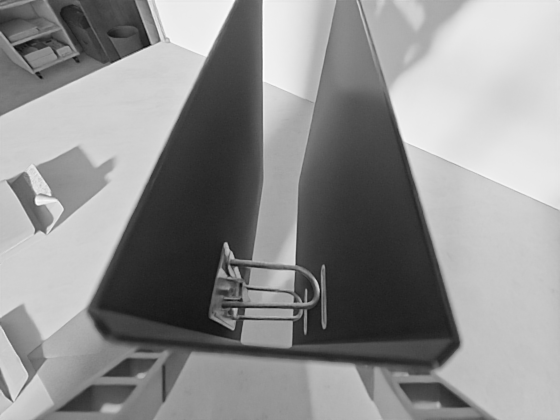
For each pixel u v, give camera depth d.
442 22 0.518
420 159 0.730
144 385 0.074
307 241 0.259
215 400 0.392
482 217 0.625
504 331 0.475
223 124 0.123
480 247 0.576
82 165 0.643
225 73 0.117
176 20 0.935
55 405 0.065
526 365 0.444
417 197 0.063
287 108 0.830
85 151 0.671
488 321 0.484
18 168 0.626
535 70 0.490
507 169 0.656
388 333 0.069
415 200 0.062
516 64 0.499
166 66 0.933
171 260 0.075
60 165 0.639
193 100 0.081
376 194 0.088
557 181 0.608
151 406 0.077
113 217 0.564
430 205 0.637
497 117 0.585
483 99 0.575
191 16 0.881
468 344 0.459
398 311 0.065
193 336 0.095
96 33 1.952
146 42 2.319
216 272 0.139
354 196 0.113
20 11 1.917
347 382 0.416
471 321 0.482
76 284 0.478
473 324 0.480
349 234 0.115
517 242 0.590
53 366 0.402
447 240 0.582
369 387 0.090
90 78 0.863
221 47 0.106
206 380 0.406
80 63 2.182
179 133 0.072
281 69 0.832
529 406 0.410
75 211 0.567
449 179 0.692
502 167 0.659
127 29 2.040
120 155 0.670
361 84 0.118
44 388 0.386
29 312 0.445
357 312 0.095
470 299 0.507
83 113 0.757
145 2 1.367
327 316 0.142
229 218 0.162
